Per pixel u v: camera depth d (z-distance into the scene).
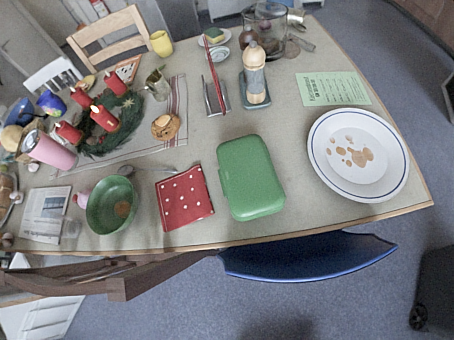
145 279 0.273
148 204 0.467
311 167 0.418
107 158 0.561
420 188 0.338
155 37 0.690
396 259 0.836
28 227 0.523
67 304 0.979
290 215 0.386
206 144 0.503
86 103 0.575
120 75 0.744
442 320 0.477
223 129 0.511
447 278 0.557
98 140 0.512
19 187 0.634
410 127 1.107
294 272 0.326
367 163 0.387
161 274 0.324
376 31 1.588
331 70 0.524
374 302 0.783
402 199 0.341
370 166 0.383
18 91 1.960
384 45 1.480
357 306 0.799
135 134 0.551
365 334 0.727
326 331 0.787
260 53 0.380
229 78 0.591
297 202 0.394
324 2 1.990
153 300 1.029
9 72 1.791
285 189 0.411
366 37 1.568
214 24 2.152
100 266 0.568
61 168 0.544
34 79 0.821
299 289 0.907
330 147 0.422
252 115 0.511
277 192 0.348
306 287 0.903
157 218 0.446
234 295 0.963
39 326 0.800
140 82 0.693
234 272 0.309
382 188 0.349
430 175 0.950
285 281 0.289
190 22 1.726
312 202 0.387
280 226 0.382
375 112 0.437
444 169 0.933
